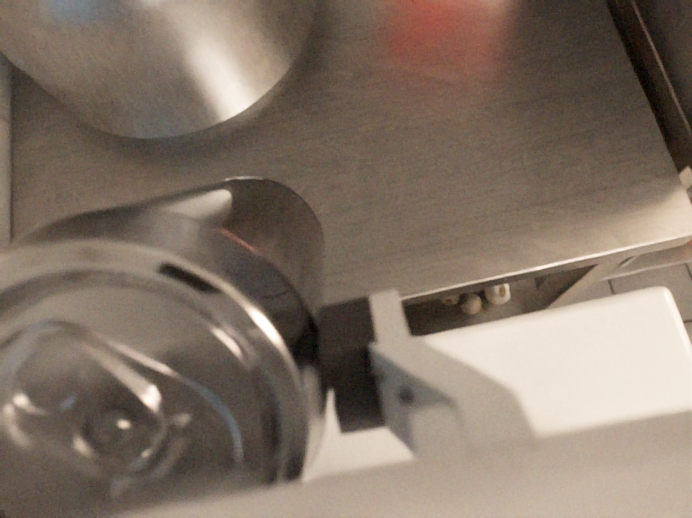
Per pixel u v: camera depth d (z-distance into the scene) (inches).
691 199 35.72
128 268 2.84
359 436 21.23
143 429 3.18
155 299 3.05
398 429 3.37
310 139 25.33
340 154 24.90
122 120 25.57
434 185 23.87
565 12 25.55
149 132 26.11
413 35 26.26
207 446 3.25
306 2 26.49
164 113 25.02
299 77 26.40
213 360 3.14
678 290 53.65
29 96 28.18
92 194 25.98
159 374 3.15
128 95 23.43
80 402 3.09
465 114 24.68
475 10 26.22
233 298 2.91
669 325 20.95
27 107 27.99
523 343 21.45
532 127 24.07
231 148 25.73
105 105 24.12
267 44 24.33
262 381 3.27
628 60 24.42
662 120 39.11
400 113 25.12
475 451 2.00
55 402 3.12
